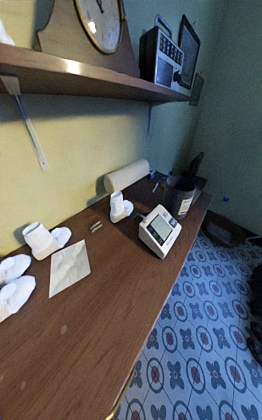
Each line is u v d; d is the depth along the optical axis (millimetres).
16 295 223
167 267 299
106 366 172
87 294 254
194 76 807
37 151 300
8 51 109
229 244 1138
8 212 301
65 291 258
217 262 1088
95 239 375
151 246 330
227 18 806
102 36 223
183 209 403
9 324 209
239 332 703
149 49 321
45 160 323
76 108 334
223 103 1024
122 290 261
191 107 976
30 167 304
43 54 129
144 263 310
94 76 180
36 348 186
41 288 261
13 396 147
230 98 974
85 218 452
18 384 156
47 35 169
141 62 356
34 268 298
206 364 612
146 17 375
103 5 203
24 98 244
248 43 778
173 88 446
